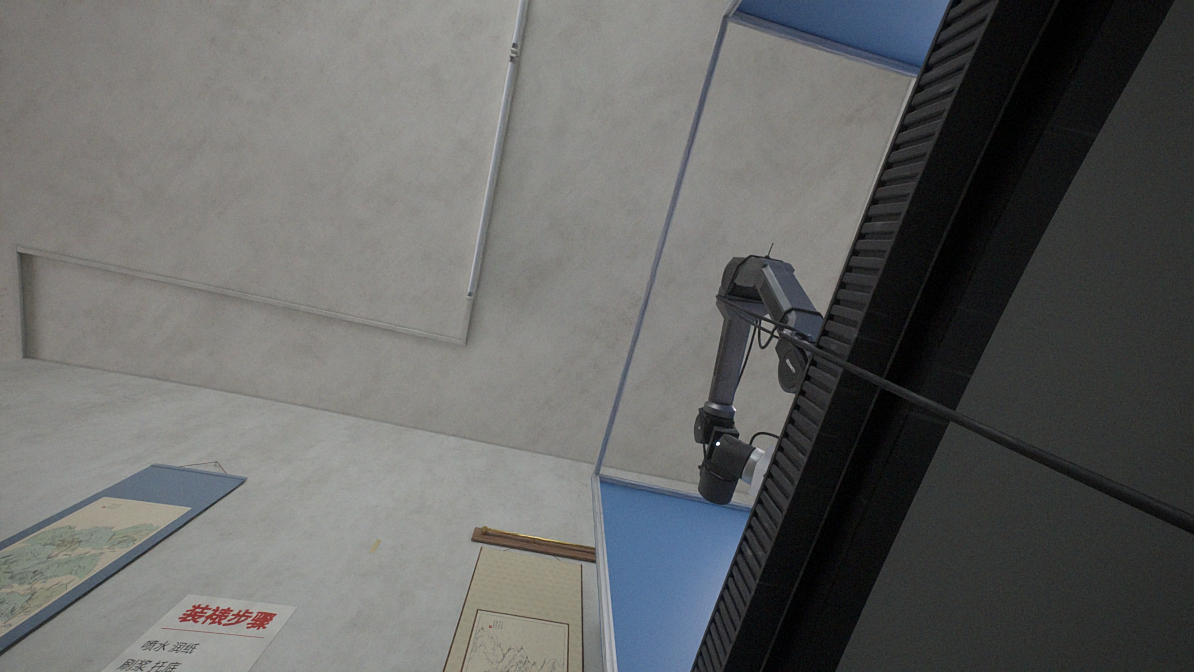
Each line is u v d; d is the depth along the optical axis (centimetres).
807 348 29.0
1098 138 28.5
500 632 134.2
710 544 123.3
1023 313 31.0
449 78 213.0
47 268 227.5
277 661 119.2
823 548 33.7
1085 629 37.4
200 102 212.2
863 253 31.6
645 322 244.4
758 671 36.0
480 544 176.9
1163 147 28.8
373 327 239.8
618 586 99.1
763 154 226.1
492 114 217.4
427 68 211.7
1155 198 29.5
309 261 230.6
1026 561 35.8
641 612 93.5
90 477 167.3
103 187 219.6
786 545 33.3
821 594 32.8
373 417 251.7
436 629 137.2
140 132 214.5
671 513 133.7
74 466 171.1
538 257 234.3
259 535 156.6
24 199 220.0
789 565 33.7
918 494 34.1
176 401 225.7
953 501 34.3
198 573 138.6
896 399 30.2
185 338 237.6
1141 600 36.8
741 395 256.4
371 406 250.1
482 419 254.3
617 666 80.1
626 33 211.1
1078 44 24.7
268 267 230.6
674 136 222.6
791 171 228.5
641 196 228.9
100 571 132.3
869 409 32.3
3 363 228.3
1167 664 38.3
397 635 132.6
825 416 30.9
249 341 239.2
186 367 241.3
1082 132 25.3
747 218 233.3
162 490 165.3
